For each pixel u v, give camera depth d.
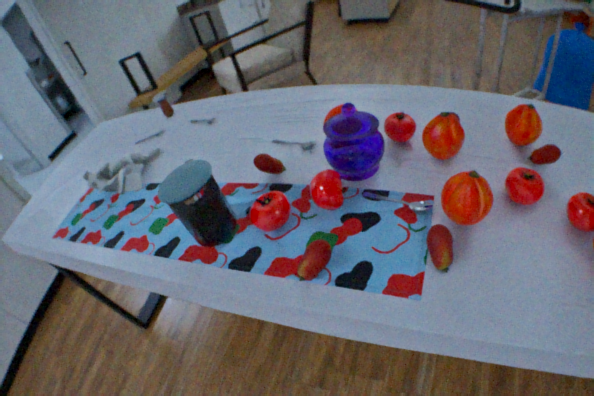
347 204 0.582
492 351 0.424
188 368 1.282
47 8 1.328
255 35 3.375
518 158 0.582
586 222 0.421
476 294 0.440
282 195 0.544
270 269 0.530
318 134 0.735
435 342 0.451
